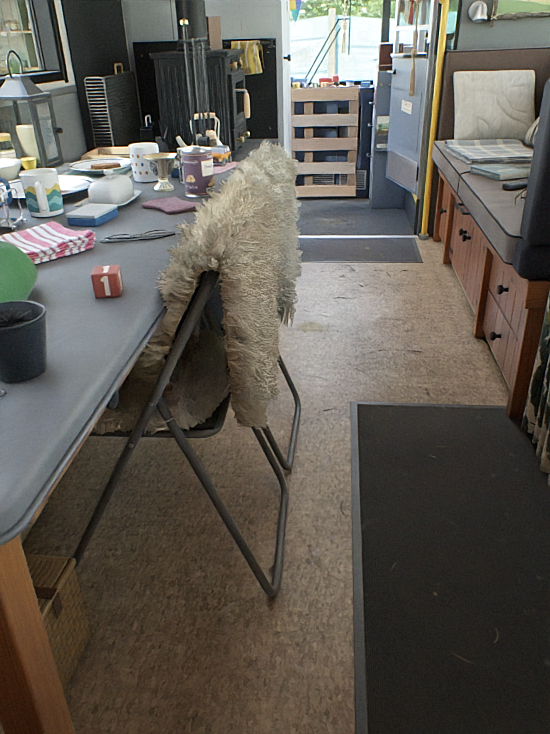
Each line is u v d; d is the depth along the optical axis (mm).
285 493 1663
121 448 1904
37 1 2262
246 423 1200
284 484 1678
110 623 1334
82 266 1104
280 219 1422
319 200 4711
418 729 1110
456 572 1424
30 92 1870
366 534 1538
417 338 2530
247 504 1658
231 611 1351
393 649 1252
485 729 1107
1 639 686
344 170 4565
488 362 2329
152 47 3050
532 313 1807
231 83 2627
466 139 3179
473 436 1897
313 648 1265
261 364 1126
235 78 2694
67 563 1197
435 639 1270
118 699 1182
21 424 649
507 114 3135
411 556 1470
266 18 2953
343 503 1650
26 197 1407
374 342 2509
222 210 1099
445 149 3076
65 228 1258
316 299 2940
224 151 1912
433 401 2094
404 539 1520
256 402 1125
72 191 1636
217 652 1263
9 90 1861
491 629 1288
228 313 989
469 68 3258
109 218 1380
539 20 3214
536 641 1261
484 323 2441
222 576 1439
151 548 1525
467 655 1236
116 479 1196
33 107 1857
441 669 1211
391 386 2191
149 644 1285
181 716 1148
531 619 1307
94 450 1900
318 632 1298
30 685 723
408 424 1965
